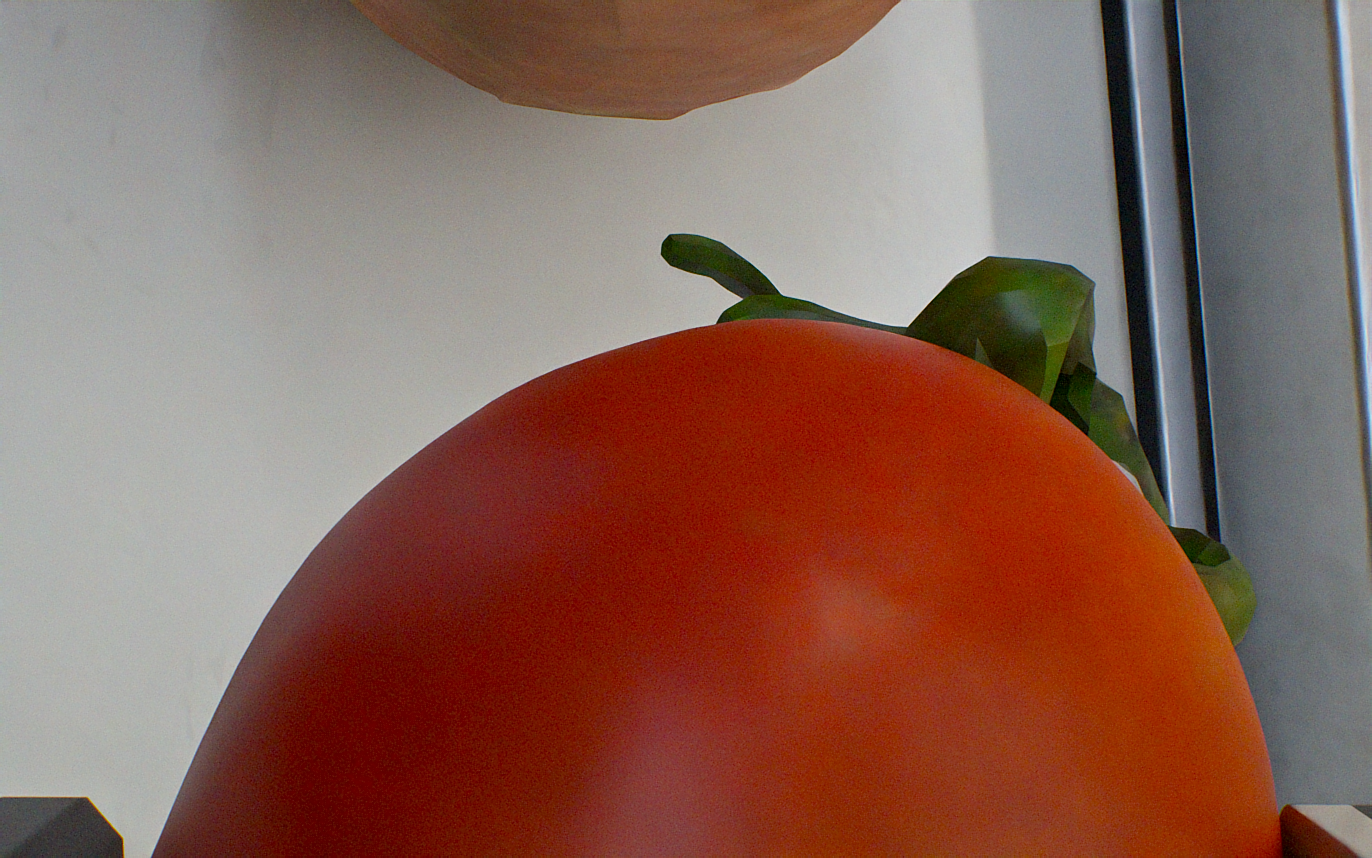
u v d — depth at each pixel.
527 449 0.086
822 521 0.079
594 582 0.076
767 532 0.078
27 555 0.177
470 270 0.193
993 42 0.215
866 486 0.081
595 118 0.197
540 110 0.195
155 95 0.181
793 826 0.069
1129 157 0.224
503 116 0.193
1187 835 0.079
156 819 0.182
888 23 0.210
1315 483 0.205
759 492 0.080
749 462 0.081
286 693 0.079
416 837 0.070
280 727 0.078
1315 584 0.207
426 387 0.191
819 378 0.088
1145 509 0.093
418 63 0.190
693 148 0.201
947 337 0.109
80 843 0.087
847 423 0.085
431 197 0.191
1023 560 0.081
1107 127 0.221
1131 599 0.084
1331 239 0.198
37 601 0.178
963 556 0.079
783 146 0.205
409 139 0.190
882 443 0.084
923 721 0.073
